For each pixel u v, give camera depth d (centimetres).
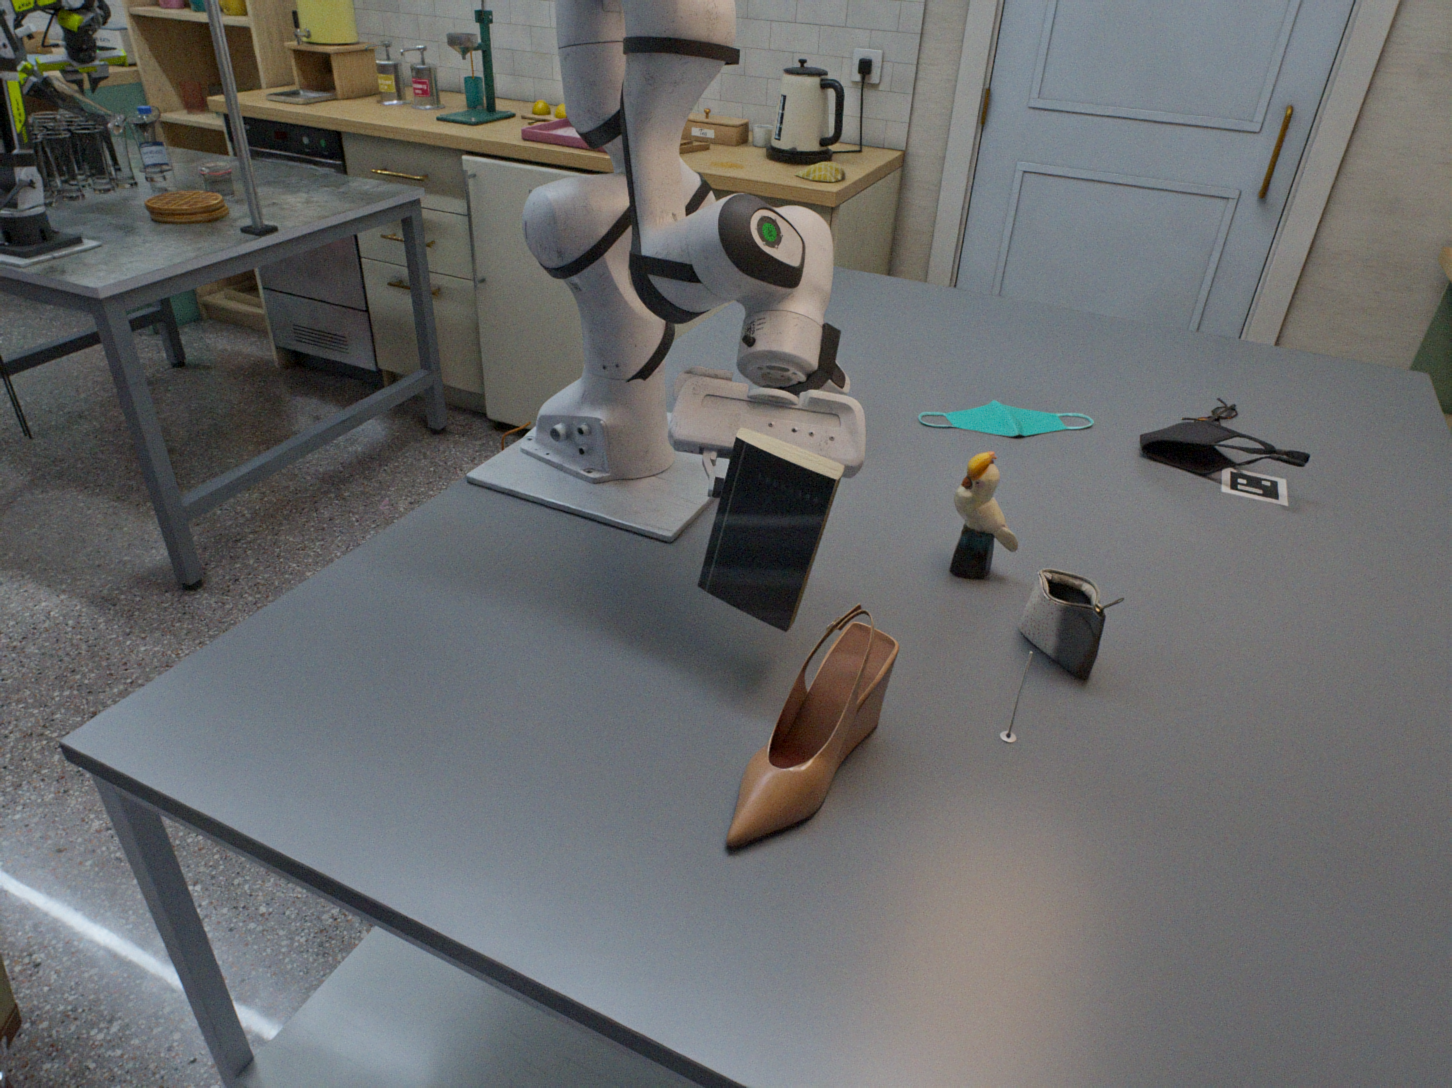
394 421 323.1
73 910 163.7
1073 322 201.4
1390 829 88.5
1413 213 238.8
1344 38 228.3
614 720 95.9
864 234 265.8
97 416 316.6
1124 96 252.9
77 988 152.1
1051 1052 69.4
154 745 90.4
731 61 97.5
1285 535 132.1
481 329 301.6
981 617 113.1
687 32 93.3
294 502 277.1
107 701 206.0
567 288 281.0
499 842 82.8
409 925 76.7
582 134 116.6
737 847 82.8
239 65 365.0
